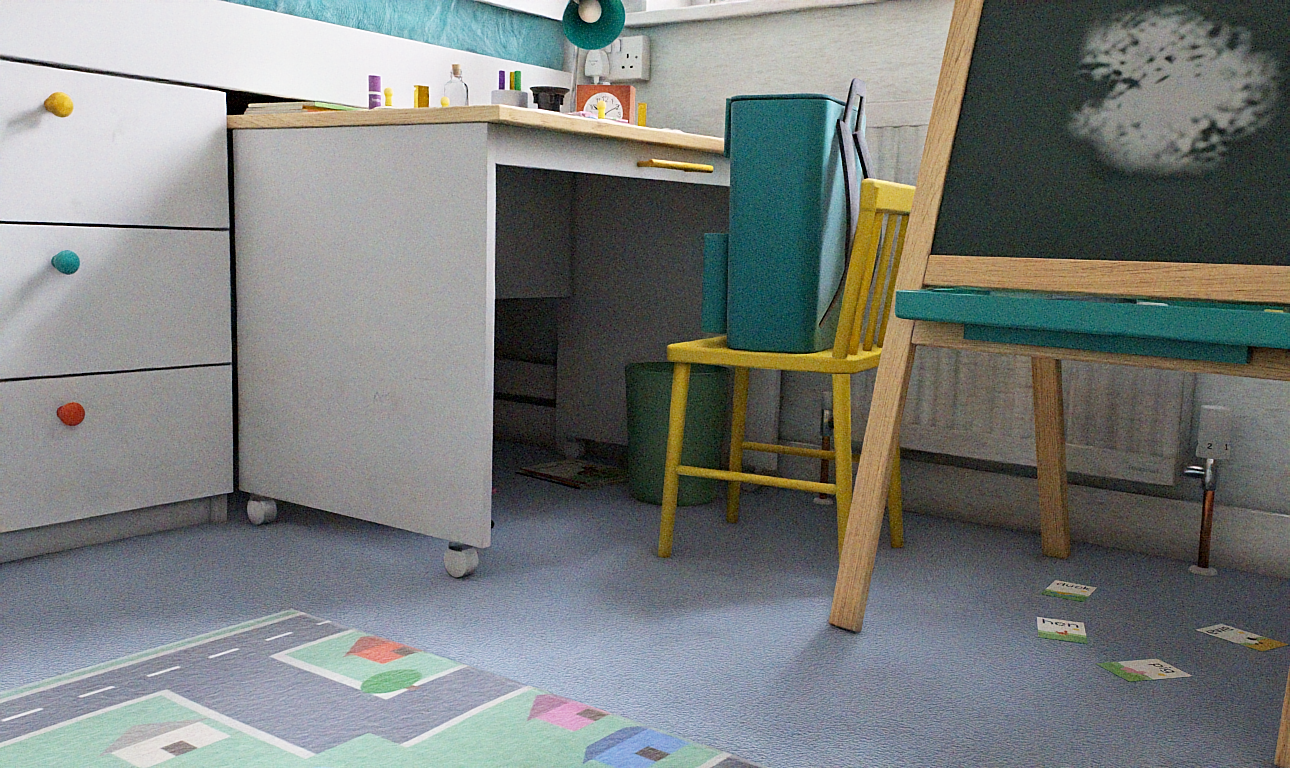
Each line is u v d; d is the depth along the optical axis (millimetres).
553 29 2526
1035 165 1484
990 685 1382
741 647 1472
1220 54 1359
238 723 1203
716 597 1670
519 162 1674
